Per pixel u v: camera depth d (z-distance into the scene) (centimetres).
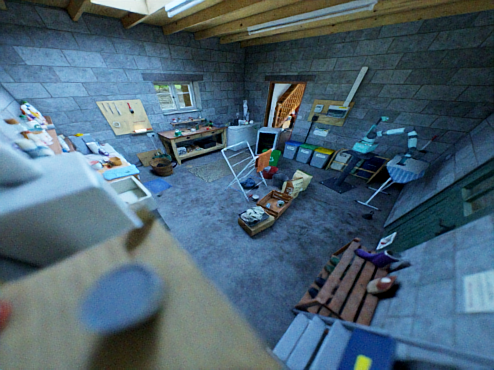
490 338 50.7
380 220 235.1
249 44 348.3
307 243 201.4
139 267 29.9
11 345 26.0
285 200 273.1
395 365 68.6
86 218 54.4
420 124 251.1
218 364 24.3
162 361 24.6
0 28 178.2
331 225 226.5
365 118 293.6
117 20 228.0
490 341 50.2
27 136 113.0
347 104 296.1
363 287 116.7
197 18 208.2
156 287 27.2
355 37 247.8
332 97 310.6
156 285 27.3
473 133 206.6
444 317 66.7
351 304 107.8
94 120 275.8
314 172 356.5
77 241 57.2
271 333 129.7
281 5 184.9
